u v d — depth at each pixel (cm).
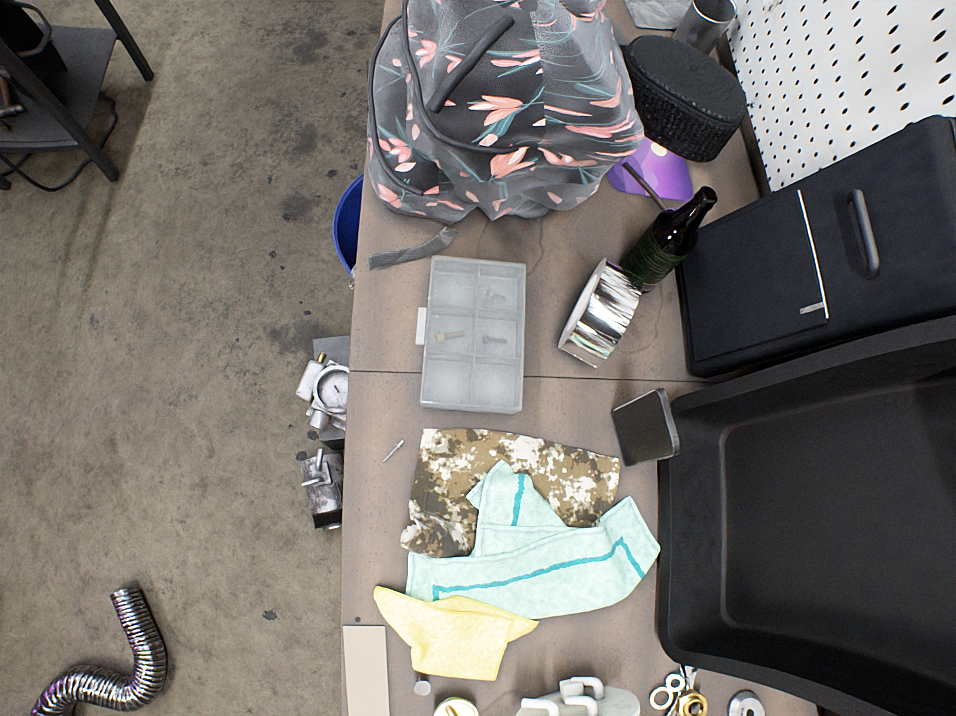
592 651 59.6
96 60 161.9
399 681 58.3
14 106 153.2
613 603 59.6
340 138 182.7
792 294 51.6
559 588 60.2
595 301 57.1
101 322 164.7
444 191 60.3
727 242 60.8
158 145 181.6
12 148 153.3
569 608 59.2
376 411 65.7
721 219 62.4
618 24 79.3
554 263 70.8
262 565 149.7
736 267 59.4
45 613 141.7
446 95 47.9
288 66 191.4
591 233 72.1
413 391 66.4
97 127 184.0
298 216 174.9
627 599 61.2
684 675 58.3
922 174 41.6
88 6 199.4
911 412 42.6
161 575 147.1
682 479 62.4
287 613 146.7
